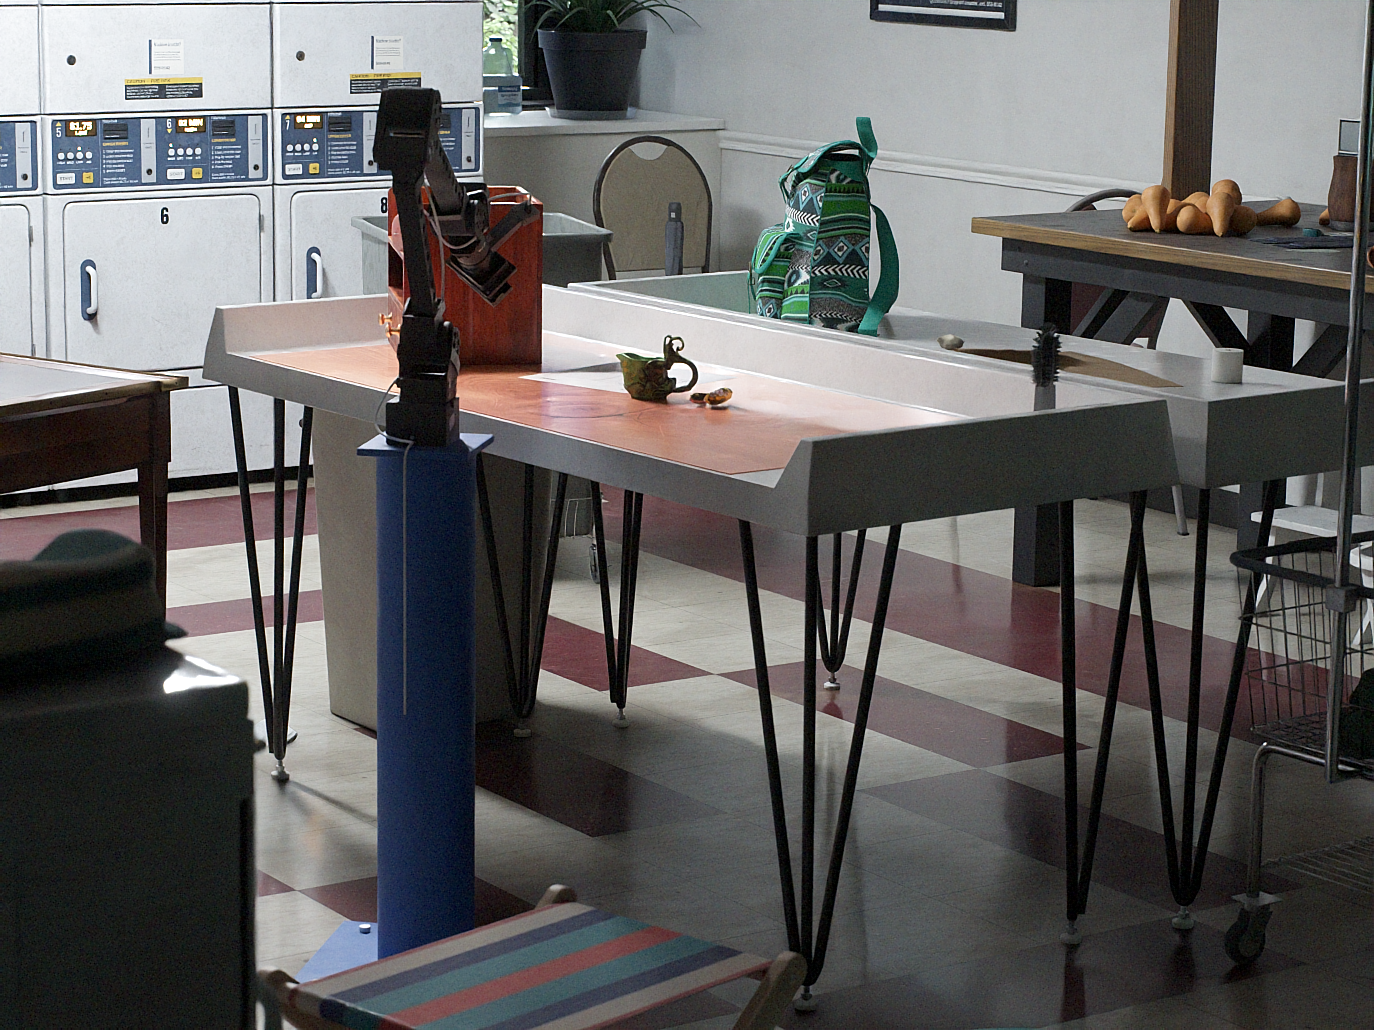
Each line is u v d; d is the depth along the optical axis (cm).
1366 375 856.1
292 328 629.3
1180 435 533.3
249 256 928.4
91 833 254.2
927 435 499.1
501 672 683.4
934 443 500.0
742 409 562.2
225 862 261.4
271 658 736.7
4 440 605.4
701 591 812.6
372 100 942.8
